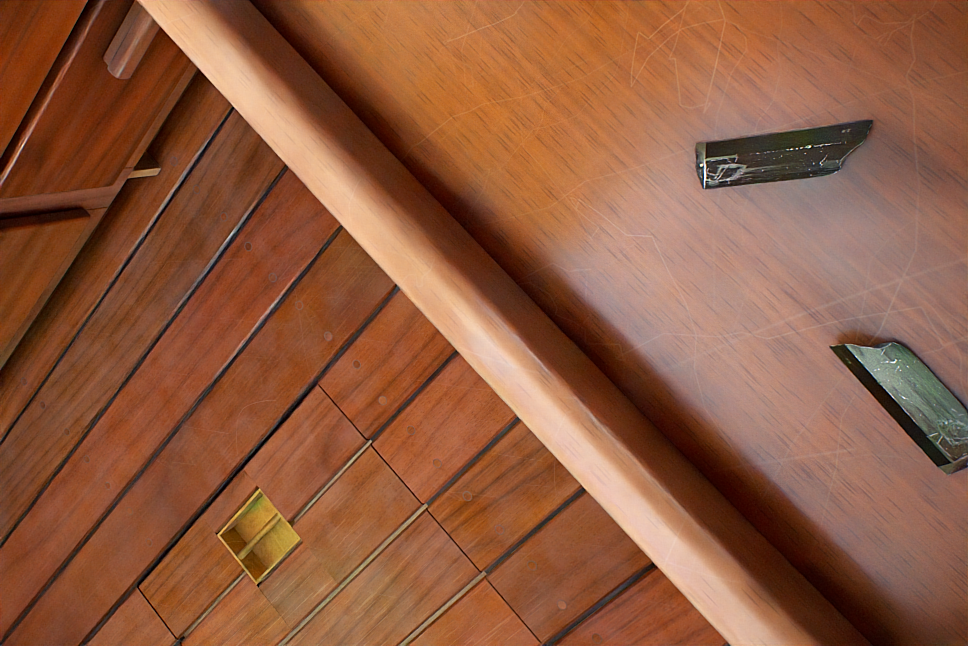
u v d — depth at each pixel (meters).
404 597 1.403
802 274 0.258
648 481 0.257
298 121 0.286
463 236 0.290
